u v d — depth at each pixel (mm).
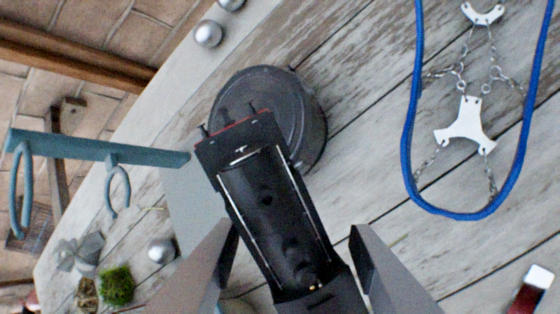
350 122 312
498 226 223
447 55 258
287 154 118
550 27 205
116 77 1009
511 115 224
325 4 335
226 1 382
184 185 422
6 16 678
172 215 432
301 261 99
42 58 778
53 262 772
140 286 491
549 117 205
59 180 899
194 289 76
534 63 170
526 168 214
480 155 237
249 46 394
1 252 1666
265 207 84
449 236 245
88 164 1440
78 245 548
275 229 95
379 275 86
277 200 84
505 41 228
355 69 309
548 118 206
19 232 219
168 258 415
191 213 409
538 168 208
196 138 416
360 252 103
